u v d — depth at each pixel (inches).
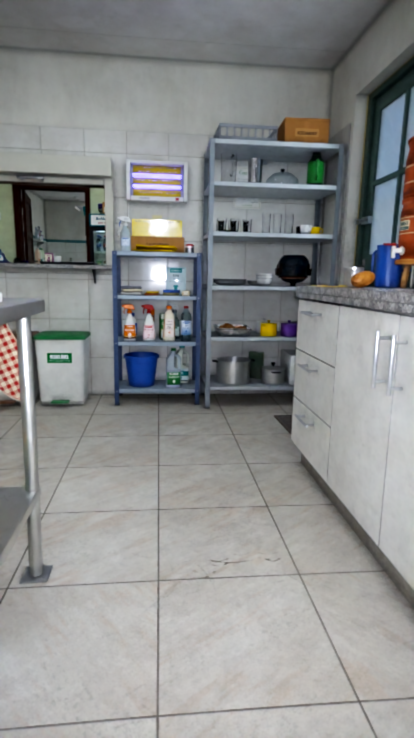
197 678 43.39
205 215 138.32
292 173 138.77
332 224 133.55
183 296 129.93
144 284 140.58
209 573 58.58
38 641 47.42
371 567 60.56
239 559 61.60
